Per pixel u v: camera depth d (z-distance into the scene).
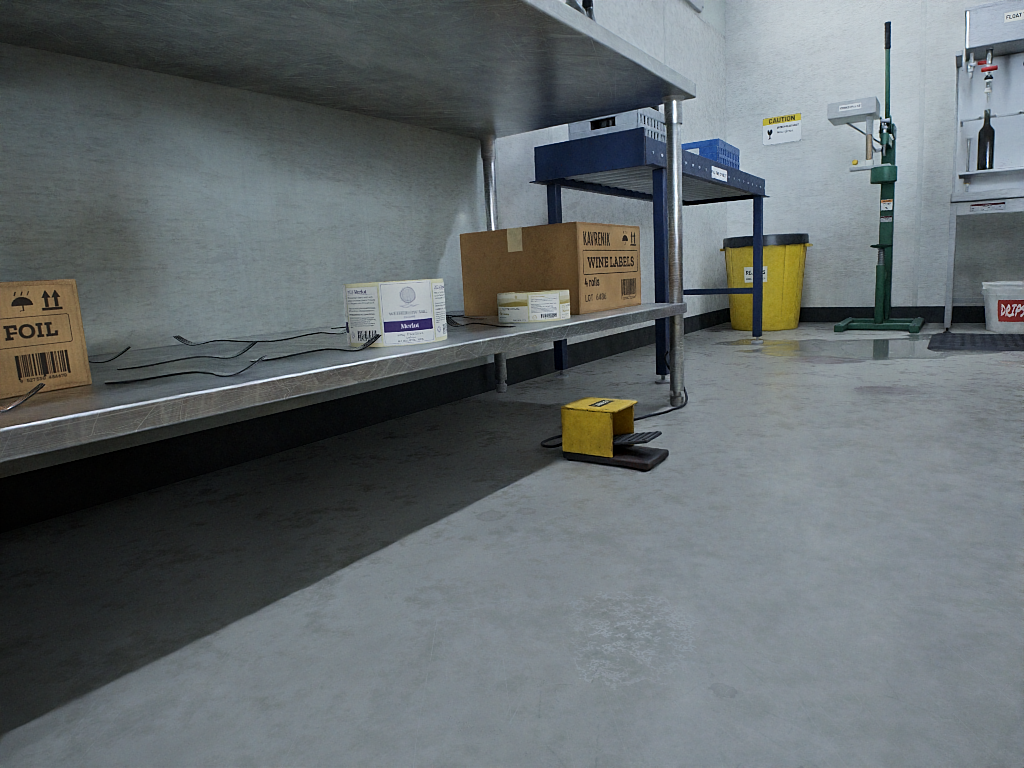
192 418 0.670
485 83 1.511
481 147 2.092
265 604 0.821
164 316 1.336
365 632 0.744
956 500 1.031
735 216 4.330
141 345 1.301
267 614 0.795
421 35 1.186
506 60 1.355
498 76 1.463
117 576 0.921
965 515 0.969
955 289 3.667
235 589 0.866
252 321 1.507
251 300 1.501
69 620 0.797
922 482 1.124
